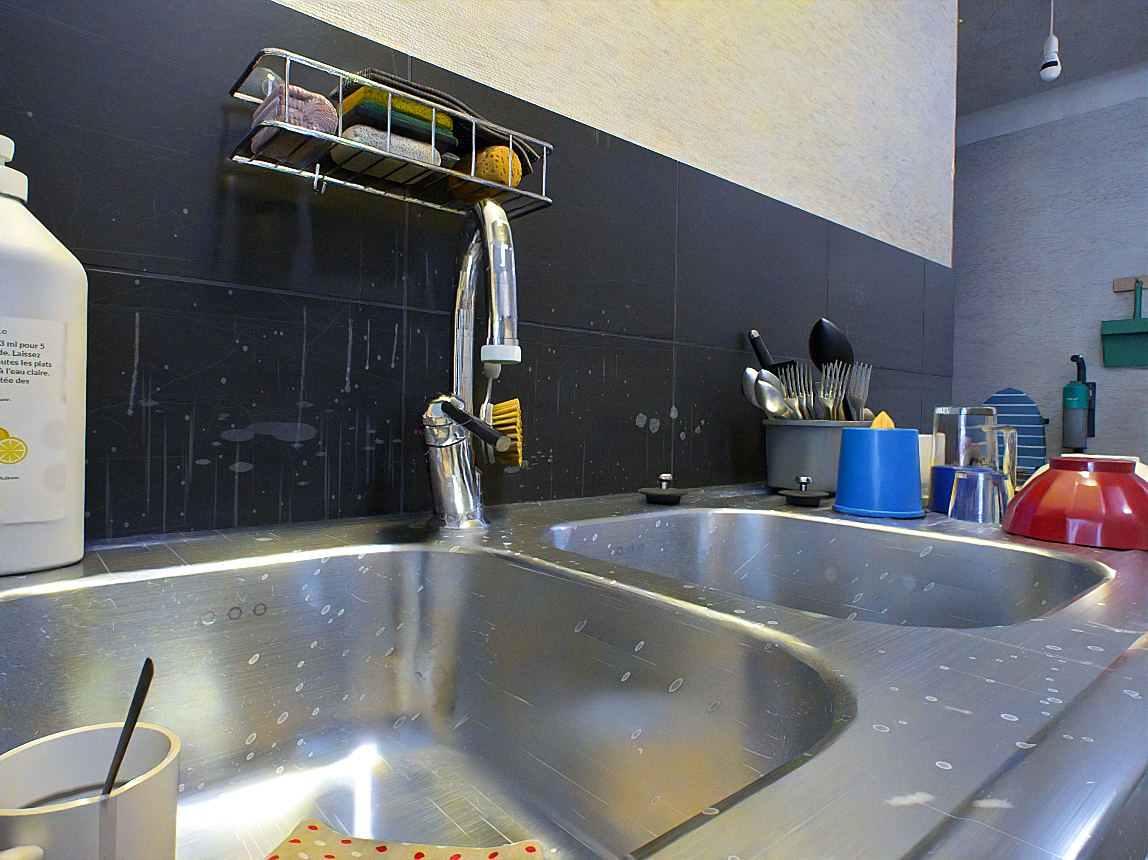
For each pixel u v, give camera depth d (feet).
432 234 2.261
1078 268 10.215
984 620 1.947
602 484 2.789
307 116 1.681
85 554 1.538
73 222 1.633
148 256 1.735
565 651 1.449
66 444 1.399
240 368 1.882
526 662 1.546
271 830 1.370
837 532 2.306
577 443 2.696
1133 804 0.628
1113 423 9.875
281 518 1.961
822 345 3.194
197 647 1.445
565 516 2.254
